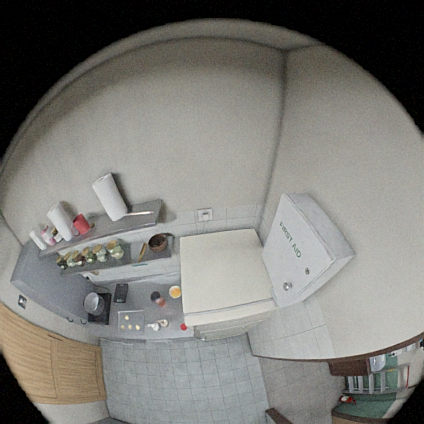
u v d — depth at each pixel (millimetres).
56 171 330
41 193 345
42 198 373
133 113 322
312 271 366
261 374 1452
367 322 236
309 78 142
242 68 216
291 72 177
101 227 601
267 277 773
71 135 242
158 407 1090
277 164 619
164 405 1127
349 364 944
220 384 1389
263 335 1197
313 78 129
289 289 507
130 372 1370
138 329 1033
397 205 127
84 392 650
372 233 228
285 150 515
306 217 383
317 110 232
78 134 265
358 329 267
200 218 884
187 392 1298
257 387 1337
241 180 723
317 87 152
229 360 1599
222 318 650
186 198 759
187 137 490
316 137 312
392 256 167
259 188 779
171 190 698
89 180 488
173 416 1024
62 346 752
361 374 672
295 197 444
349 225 309
